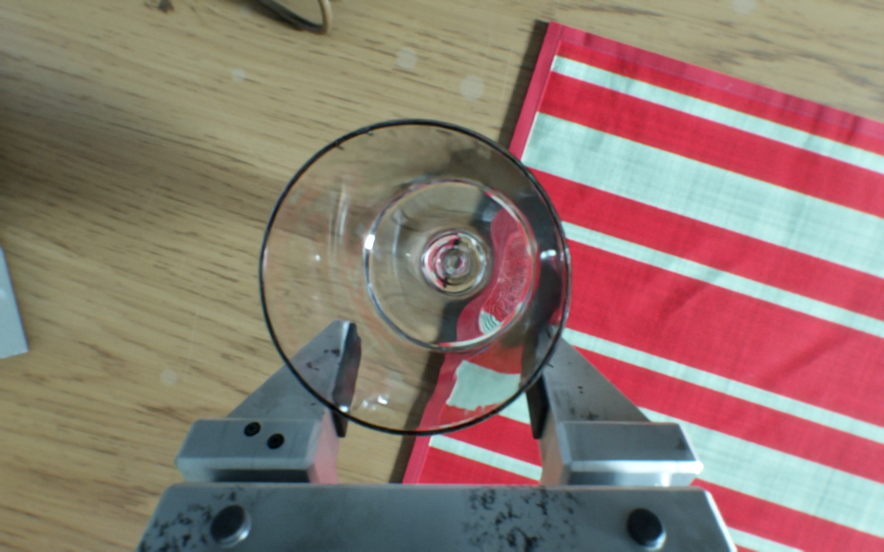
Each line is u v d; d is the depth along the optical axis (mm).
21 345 233
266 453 93
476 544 76
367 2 215
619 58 210
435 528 77
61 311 236
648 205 216
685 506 81
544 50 211
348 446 236
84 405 240
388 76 218
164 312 233
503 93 217
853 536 226
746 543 229
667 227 216
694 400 223
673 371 222
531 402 122
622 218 217
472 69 216
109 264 232
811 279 216
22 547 249
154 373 237
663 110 212
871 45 208
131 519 245
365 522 78
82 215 231
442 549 75
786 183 212
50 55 224
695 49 211
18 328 233
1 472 245
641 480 94
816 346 219
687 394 223
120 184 228
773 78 211
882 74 209
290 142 223
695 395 223
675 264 218
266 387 110
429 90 218
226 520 76
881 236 213
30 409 241
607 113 213
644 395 224
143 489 243
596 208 217
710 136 212
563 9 212
